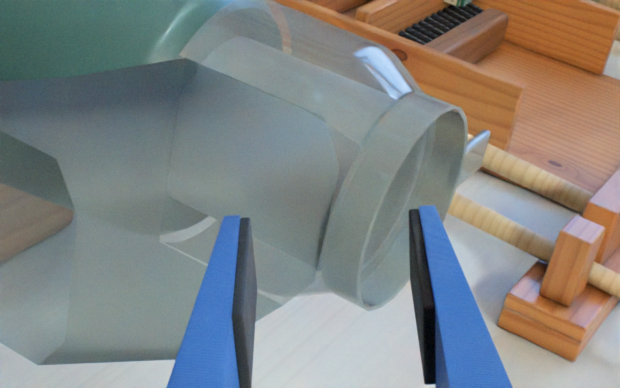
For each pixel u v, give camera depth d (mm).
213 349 189
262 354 768
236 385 201
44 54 522
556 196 940
